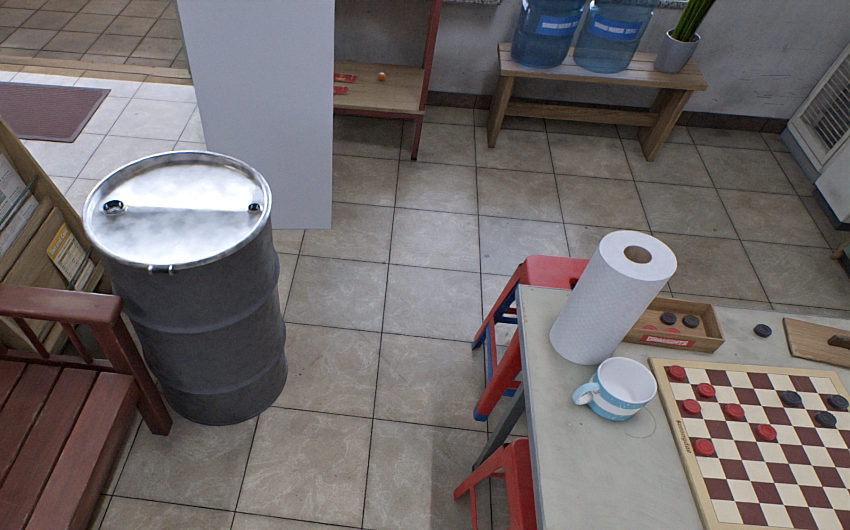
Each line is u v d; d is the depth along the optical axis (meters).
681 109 2.467
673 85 2.373
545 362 1.014
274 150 2.032
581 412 0.950
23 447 1.305
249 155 2.047
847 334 1.054
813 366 1.019
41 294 1.269
